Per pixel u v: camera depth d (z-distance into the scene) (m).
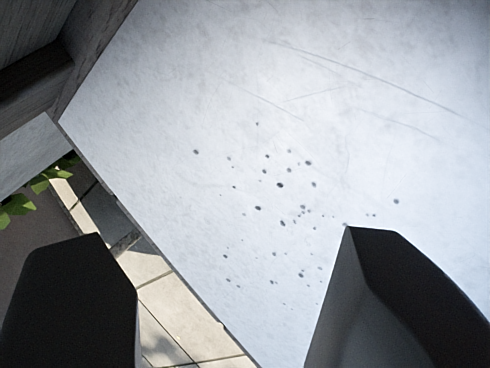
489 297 0.234
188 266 0.365
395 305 0.097
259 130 0.261
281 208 0.282
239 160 0.280
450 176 0.214
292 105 0.241
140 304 2.498
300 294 0.313
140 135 0.316
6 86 0.285
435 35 0.185
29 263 0.103
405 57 0.197
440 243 0.235
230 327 0.379
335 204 0.259
